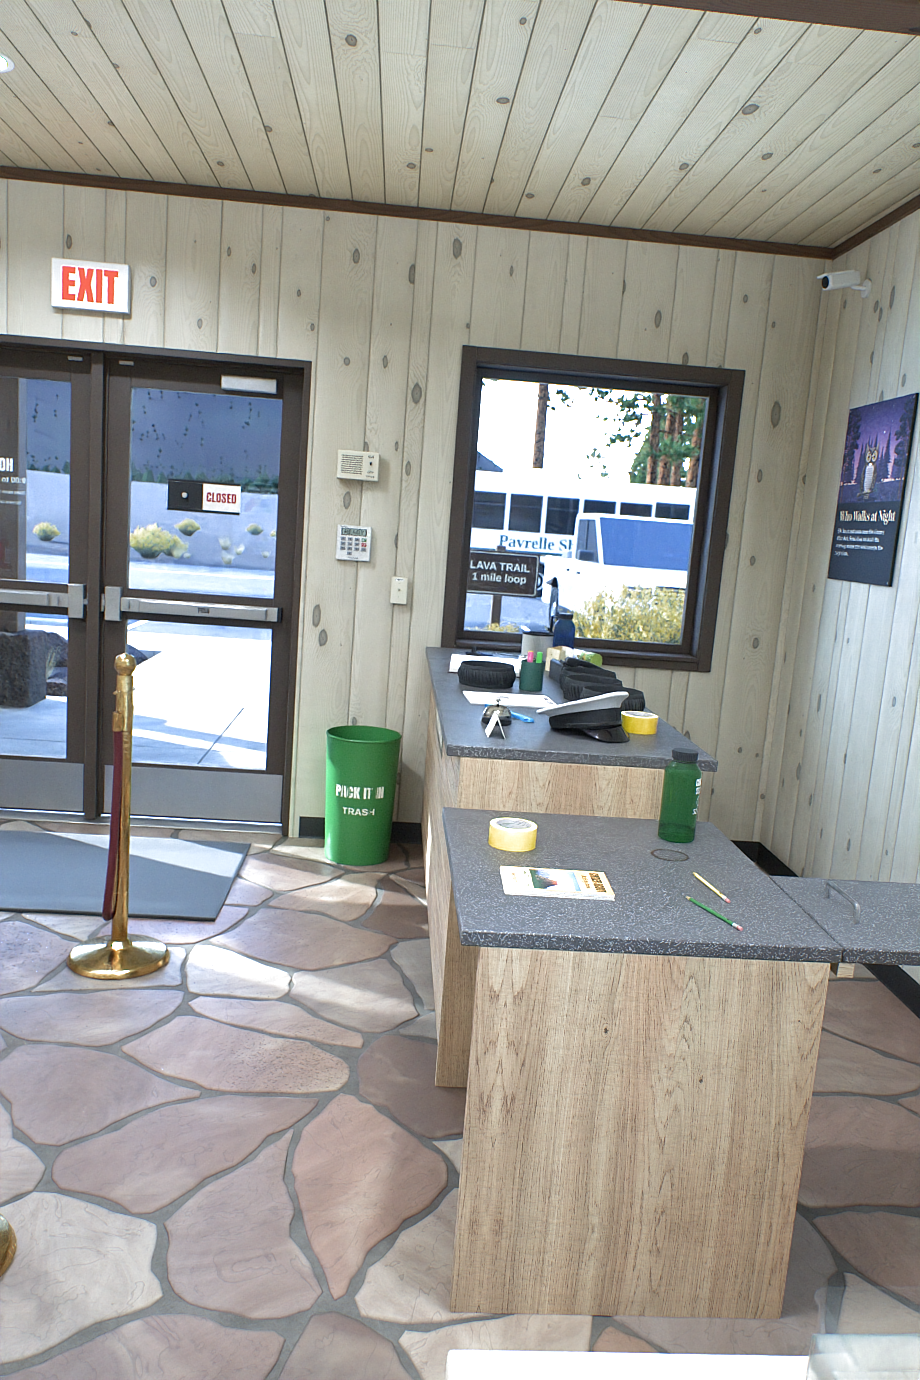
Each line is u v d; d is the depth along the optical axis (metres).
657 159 3.597
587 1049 1.893
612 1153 1.932
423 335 4.439
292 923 3.771
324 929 3.739
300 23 2.794
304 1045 2.913
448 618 4.635
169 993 3.161
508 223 4.371
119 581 4.675
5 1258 1.990
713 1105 1.928
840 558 4.196
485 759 2.612
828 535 4.358
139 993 3.146
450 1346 1.886
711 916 2.001
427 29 2.774
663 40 2.733
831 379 4.431
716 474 4.630
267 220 4.324
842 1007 3.424
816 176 3.636
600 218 4.306
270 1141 2.463
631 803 2.655
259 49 2.970
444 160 3.761
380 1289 2.013
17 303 4.318
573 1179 1.936
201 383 4.553
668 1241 1.971
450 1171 2.402
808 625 4.507
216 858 4.380
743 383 4.541
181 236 4.314
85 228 4.286
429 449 4.521
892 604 3.761
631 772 2.641
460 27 2.747
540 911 1.958
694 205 4.049
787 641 4.733
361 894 4.114
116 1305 1.922
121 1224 2.138
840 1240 2.260
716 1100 1.927
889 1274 2.165
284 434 4.612
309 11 2.723
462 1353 0.950
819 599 4.408
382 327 4.424
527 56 2.885
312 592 4.595
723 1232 1.975
